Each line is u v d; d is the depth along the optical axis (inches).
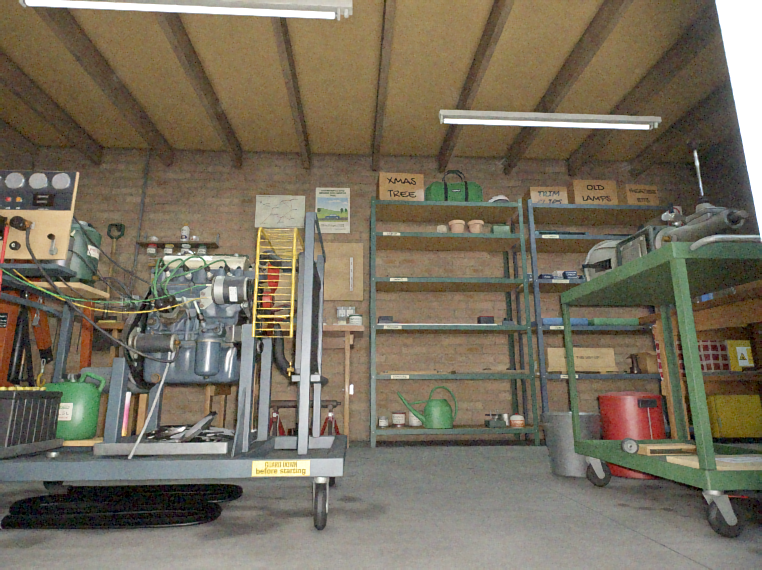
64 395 66.42
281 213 158.47
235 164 158.96
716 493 49.76
